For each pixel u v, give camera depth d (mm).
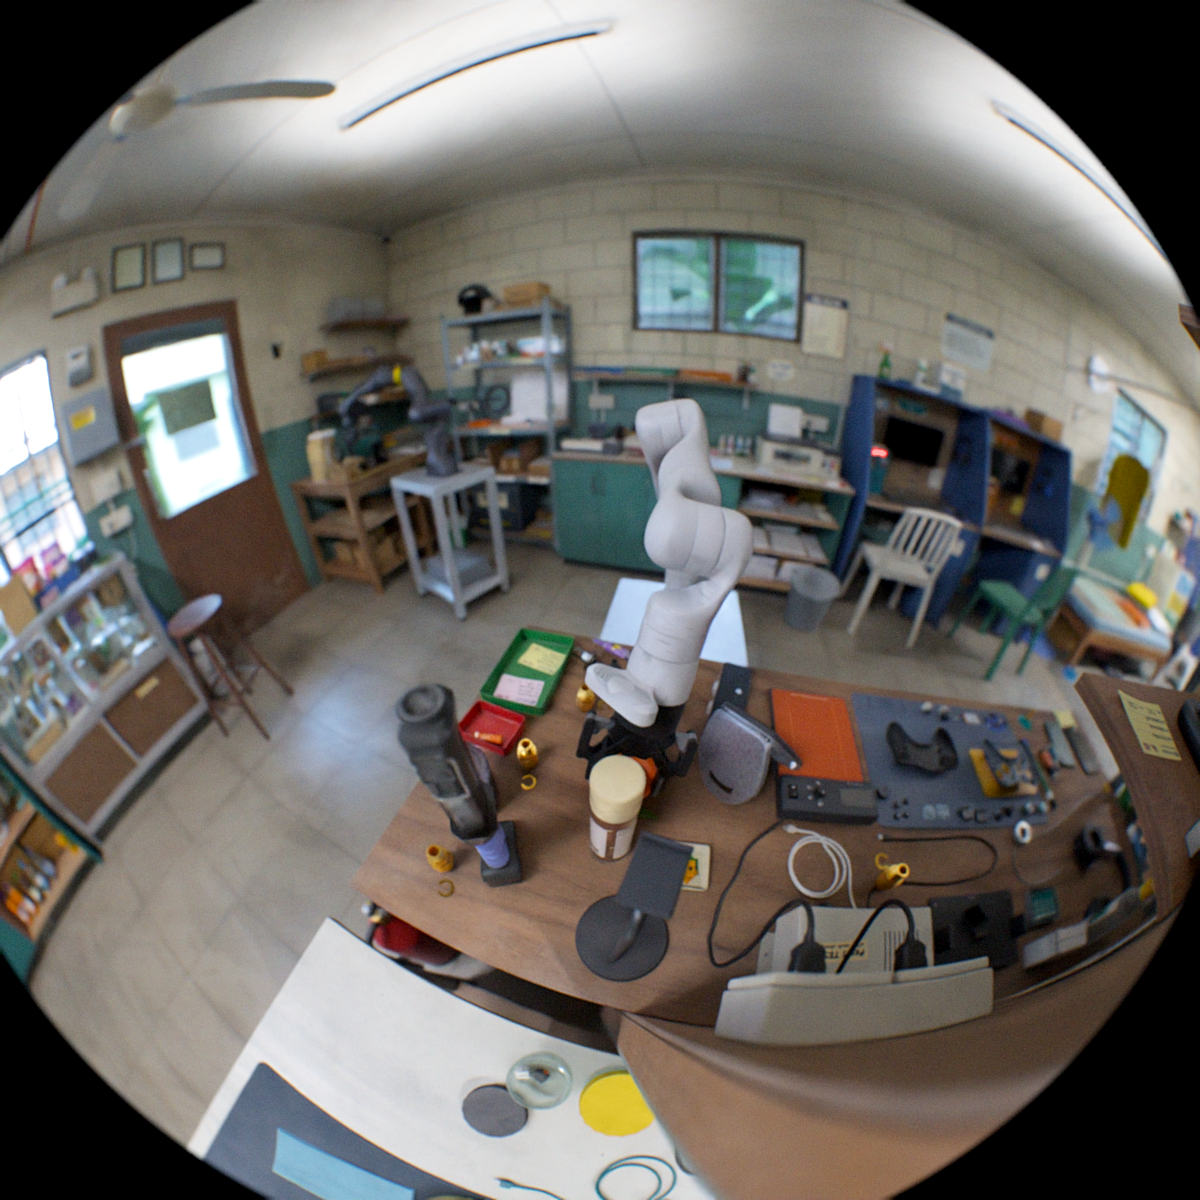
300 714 1523
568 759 583
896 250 1261
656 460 599
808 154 964
